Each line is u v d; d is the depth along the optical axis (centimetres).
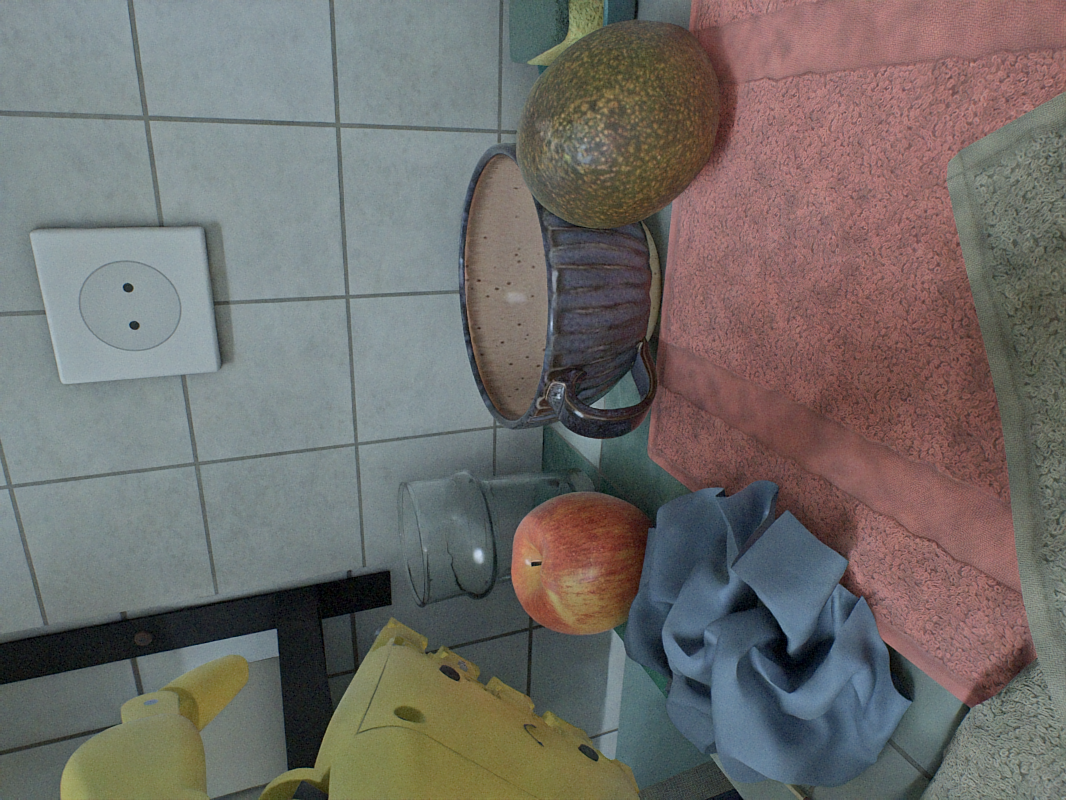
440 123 41.3
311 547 47.2
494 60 41.2
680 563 30.4
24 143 33.8
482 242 40.9
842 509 24.4
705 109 24.8
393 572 51.8
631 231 31.9
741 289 28.3
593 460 44.0
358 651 52.9
